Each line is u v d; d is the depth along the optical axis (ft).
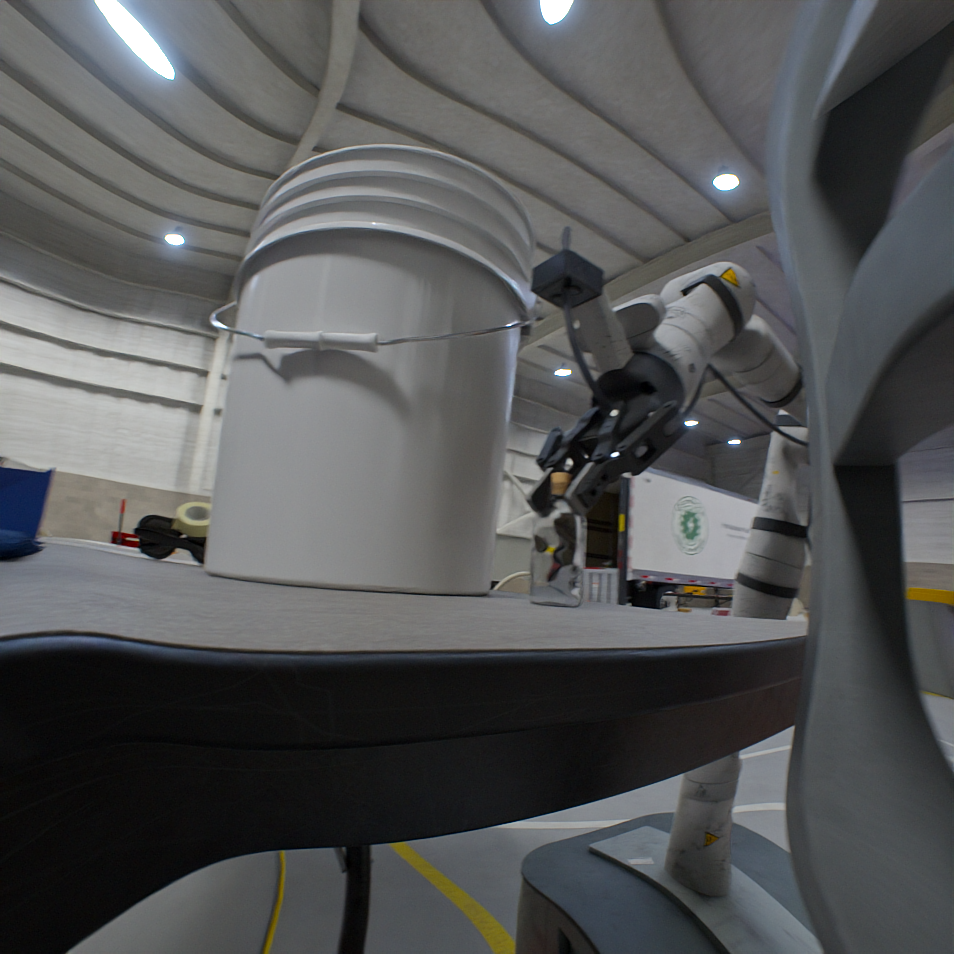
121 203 39.274
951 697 12.026
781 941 1.942
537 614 0.849
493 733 0.379
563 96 26.992
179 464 48.245
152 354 47.073
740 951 1.840
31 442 40.025
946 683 12.064
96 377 43.382
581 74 26.025
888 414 0.332
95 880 0.315
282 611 0.552
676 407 1.192
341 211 1.252
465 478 1.323
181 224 41.491
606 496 47.735
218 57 27.830
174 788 0.334
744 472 93.455
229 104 29.628
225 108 29.457
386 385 1.214
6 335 40.344
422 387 1.248
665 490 39.471
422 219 1.279
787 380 1.873
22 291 41.223
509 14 23.958
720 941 1.845
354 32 22.850
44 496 1.813
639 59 25.258
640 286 45.876
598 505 47.008
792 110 0.580
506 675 0.387
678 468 94.664
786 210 0.559
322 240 1.247
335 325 1.211
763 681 0.595
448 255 1.306
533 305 1.618
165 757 0.334
